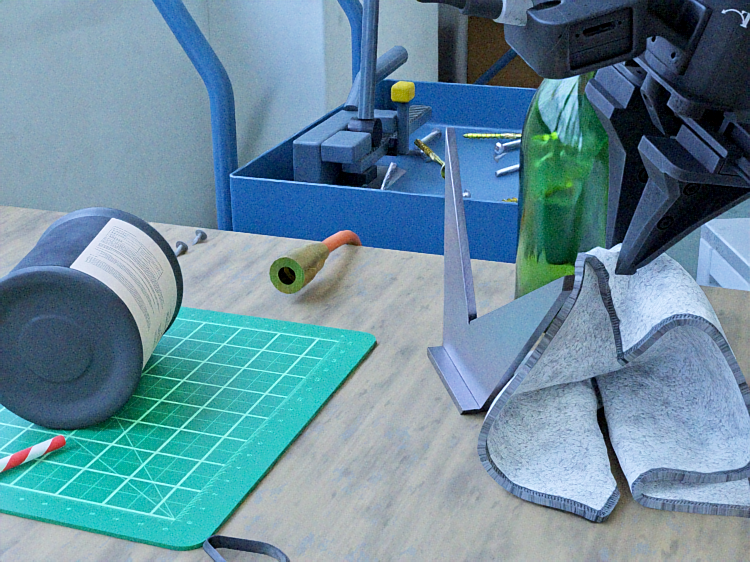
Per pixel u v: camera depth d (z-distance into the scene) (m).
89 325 0.598
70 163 1.307
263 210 1.015
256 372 0.681
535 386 0.601
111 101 1.371
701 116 0.488
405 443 0.609
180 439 0.610
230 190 1.023
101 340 0.601
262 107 1.586
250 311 0.769
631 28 0.459
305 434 0.619
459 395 0.645
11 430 0.620
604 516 0.537
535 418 0.604
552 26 0.445
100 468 0.584
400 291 0.797
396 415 0.637
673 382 0.631
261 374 0.679
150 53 1.440
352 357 0.698
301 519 0.545
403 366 0.692
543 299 0.513
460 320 0.658
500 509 0.551
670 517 0.543
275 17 1.534
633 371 0.635
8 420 0.630
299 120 1.574
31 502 0.556
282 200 1.005
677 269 0.554
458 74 2.734
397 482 0.574
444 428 0.623
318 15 1.513
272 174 1.098
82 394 0.613
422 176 1.178
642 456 0.565
